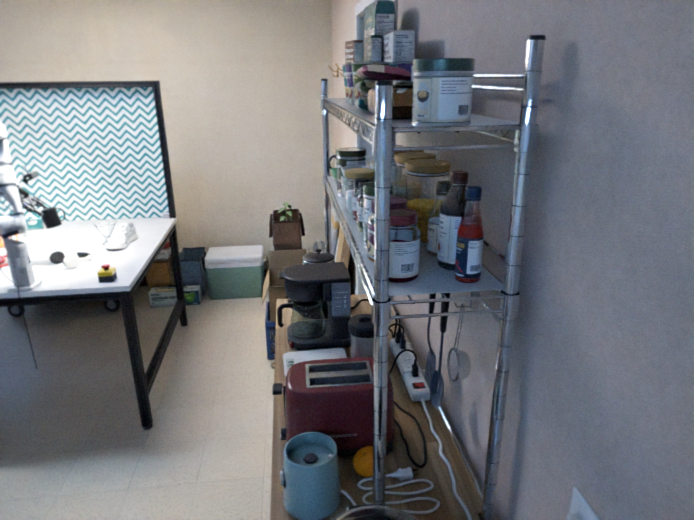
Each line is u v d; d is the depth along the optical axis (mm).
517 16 891
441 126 820
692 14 513
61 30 3934
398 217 903
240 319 4012
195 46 4079
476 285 928
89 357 3485
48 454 2588
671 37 542
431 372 1349
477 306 1071
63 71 4028
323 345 1720
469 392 1238
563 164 766
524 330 924
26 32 3911
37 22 3898
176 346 3617
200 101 4218
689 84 521
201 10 4000
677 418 560
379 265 841
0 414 2901
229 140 4347
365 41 1769
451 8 1231
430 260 1055
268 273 3455
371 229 1020
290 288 1677
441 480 1166
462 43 1168
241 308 4203
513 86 920
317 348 1722
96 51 4009
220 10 4016
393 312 1997
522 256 917
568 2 732
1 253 2949
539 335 868
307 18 4107
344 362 1290
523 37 873
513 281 878
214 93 4210
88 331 3844
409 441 1291
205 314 4102
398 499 1115
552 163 798
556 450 829
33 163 3441
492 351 1080
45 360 3453
